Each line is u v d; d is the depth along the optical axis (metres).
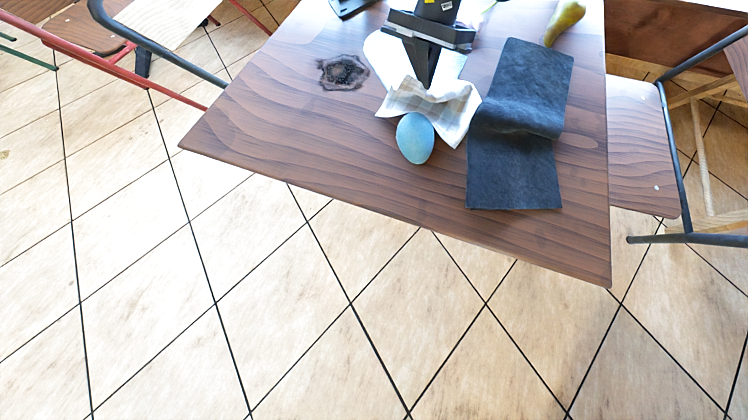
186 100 1.114
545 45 0.570
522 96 0.497
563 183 0.424
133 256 0.944
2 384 0.776
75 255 0.948
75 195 1.054
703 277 0.912
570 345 0.821
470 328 0.842
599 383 0.777
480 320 0.852
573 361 0.802
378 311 0.864
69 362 0.801
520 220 0.396
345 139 0.463
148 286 0.899
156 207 1.030
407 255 0.946
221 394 0.765
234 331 0.838
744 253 0.949
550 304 0.873
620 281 0.906
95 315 0.859
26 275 0.915
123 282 0.905
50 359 0.804
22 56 1.277
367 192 0.417
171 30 0.673
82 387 0.773
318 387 0.773
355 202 0.409
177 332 0.837
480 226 0.391
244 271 0.921
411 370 0.791
